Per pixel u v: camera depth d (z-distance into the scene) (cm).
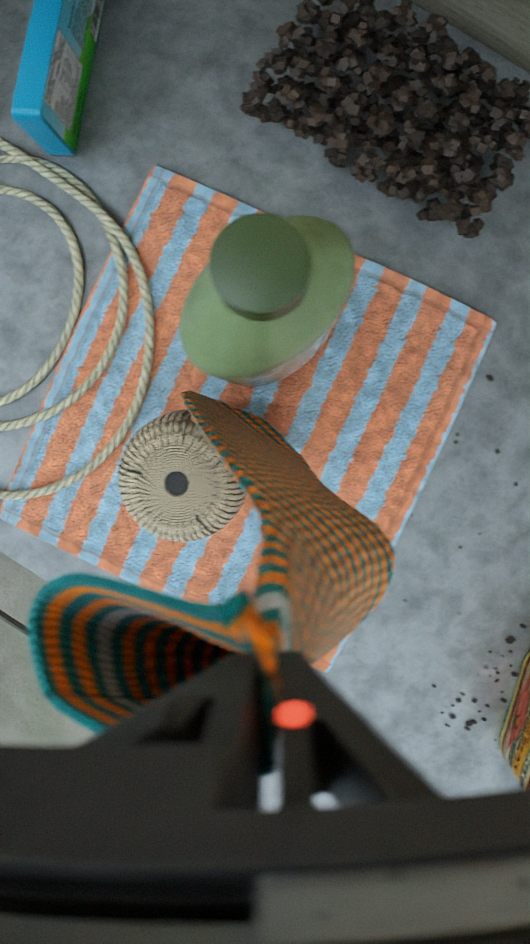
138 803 7.6
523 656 47.9
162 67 44.5
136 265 44.9
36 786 7.8
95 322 45.9
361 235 45.4
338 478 46.5
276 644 13.2
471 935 6.4
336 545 25.6
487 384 46.2
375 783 10.3
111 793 7.7
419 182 42.9
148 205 45.1
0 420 47.0
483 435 46.5
